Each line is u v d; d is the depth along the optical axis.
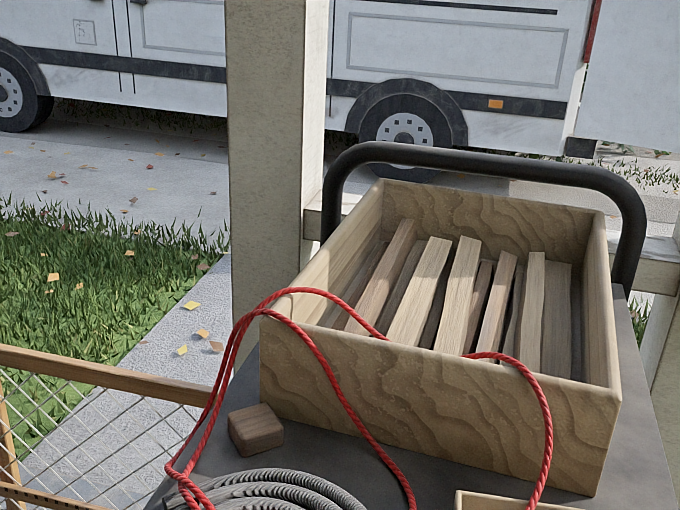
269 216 0.806
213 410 0.446
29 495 1.137
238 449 0.427
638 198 0.633
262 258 0.833
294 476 0.391
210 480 0.394
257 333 0.883
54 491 2.040
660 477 0.429
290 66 0.724
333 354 0.426
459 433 0.421
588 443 0.395
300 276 0.488
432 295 0.551
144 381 0.980
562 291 0.591
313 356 0.431
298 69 0.723
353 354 0.421
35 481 2.072
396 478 0.416
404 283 0.592
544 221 0.648
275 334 0.434
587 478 0.405
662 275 0.725
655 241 0.763
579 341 0.552
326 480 0.389
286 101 0.741
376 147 0.675
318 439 0.444
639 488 0.419
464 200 0.664
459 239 0.683
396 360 0.413
